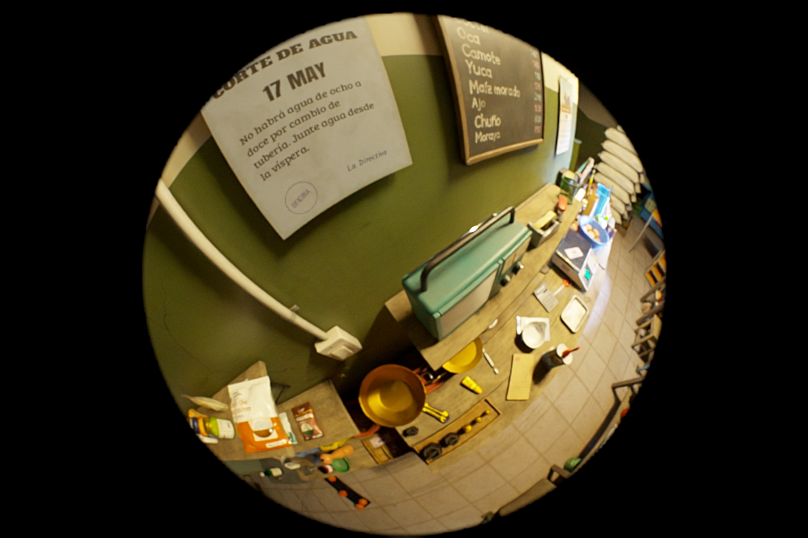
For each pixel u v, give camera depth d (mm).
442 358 335
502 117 236
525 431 888
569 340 612
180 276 111
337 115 136
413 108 178
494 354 722
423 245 389
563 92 211
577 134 2466
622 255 1338
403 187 268
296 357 386
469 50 103
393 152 207
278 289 251
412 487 784
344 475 912
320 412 483
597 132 1719
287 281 254
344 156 178
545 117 273
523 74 151
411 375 591
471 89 170
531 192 536
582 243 758
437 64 127
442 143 243
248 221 162
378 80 121
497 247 273
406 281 279
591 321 1190
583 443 473
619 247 1423
